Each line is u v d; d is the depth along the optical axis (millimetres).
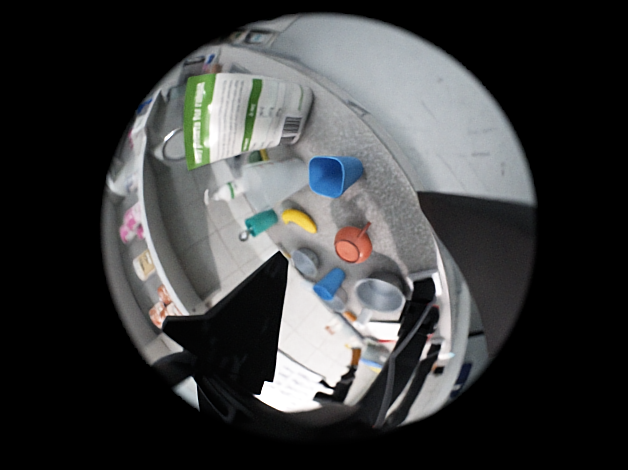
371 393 89
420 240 248
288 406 301
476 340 591
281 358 464
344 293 500
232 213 604
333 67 653
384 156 219
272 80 137
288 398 340
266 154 401
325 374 534
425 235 236
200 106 98
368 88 670
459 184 646
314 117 252
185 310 207
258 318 56
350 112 206
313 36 386
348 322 633
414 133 699
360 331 630
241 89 117
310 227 406
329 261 473
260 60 188
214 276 468
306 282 621
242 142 207
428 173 787
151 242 192
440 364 341
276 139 253
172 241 383
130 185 147
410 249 272
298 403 338
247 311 53
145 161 194
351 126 222
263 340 52
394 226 275
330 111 225
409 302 224
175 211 420
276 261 80
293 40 470
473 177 535
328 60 610
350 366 365
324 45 472
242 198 657
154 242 209
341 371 589
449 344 269
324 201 361
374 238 321
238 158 568
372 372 696
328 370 556
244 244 597
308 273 538
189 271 403
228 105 127
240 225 612
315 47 517
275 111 191
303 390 409
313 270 536
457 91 242
